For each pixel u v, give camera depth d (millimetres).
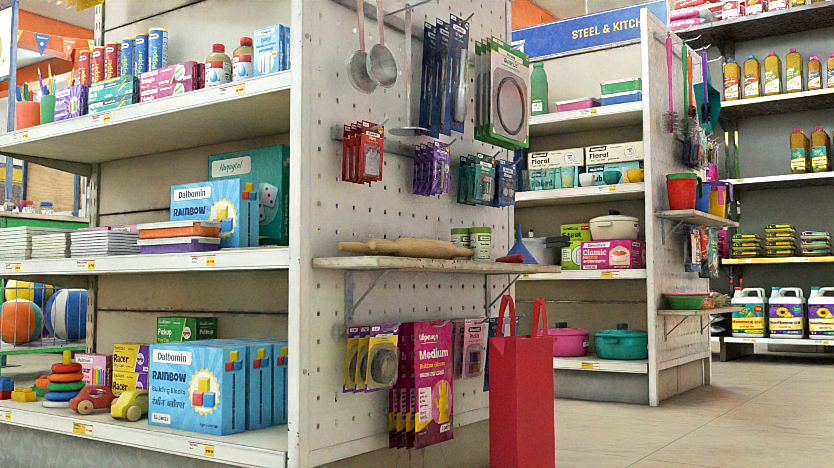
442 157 1637
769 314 4599
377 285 1560
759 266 4995
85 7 2313
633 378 3021
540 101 3421
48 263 1873
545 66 3704
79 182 5199
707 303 3151
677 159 3309
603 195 3254
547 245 3355
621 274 3071
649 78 3031
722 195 3358
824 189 4807
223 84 1581
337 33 1490
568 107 3338
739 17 4750
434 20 1776
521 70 1891
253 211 1757
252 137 1990
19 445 1903
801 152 4540
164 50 2146
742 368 4320
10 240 2052
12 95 4672
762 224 4999
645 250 3253
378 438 1538
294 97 1402
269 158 1834
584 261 3220
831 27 4833
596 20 3579
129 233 1852
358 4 1458
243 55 1620
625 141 3462
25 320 2275
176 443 1529
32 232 2024
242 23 2058
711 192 3396
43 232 2049
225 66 1670
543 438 1629
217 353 1538
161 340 1962
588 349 3505
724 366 4437
